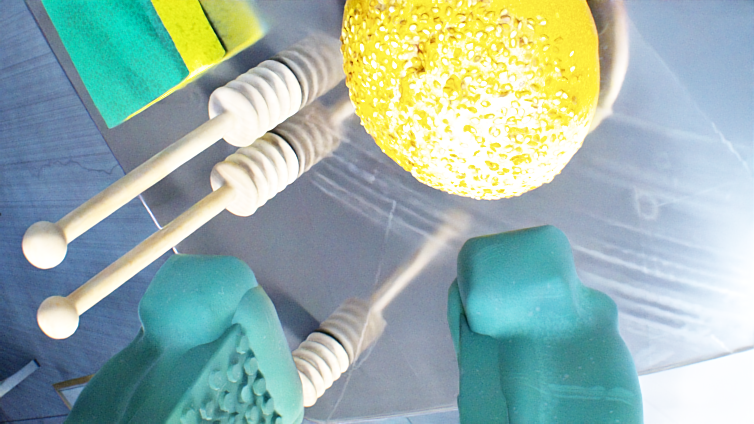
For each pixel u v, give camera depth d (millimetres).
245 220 323
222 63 293
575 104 202
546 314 103
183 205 342
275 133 293
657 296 238
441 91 202
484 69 196
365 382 329
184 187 336
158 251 247
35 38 1716
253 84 266
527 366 96
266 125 265
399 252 286
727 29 195
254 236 324
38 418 2906
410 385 314
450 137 206
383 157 271
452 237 270
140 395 104
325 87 271
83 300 223
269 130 294
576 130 208
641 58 210
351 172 281
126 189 223
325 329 326
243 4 275
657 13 203
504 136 202
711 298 228
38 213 2056
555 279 103
